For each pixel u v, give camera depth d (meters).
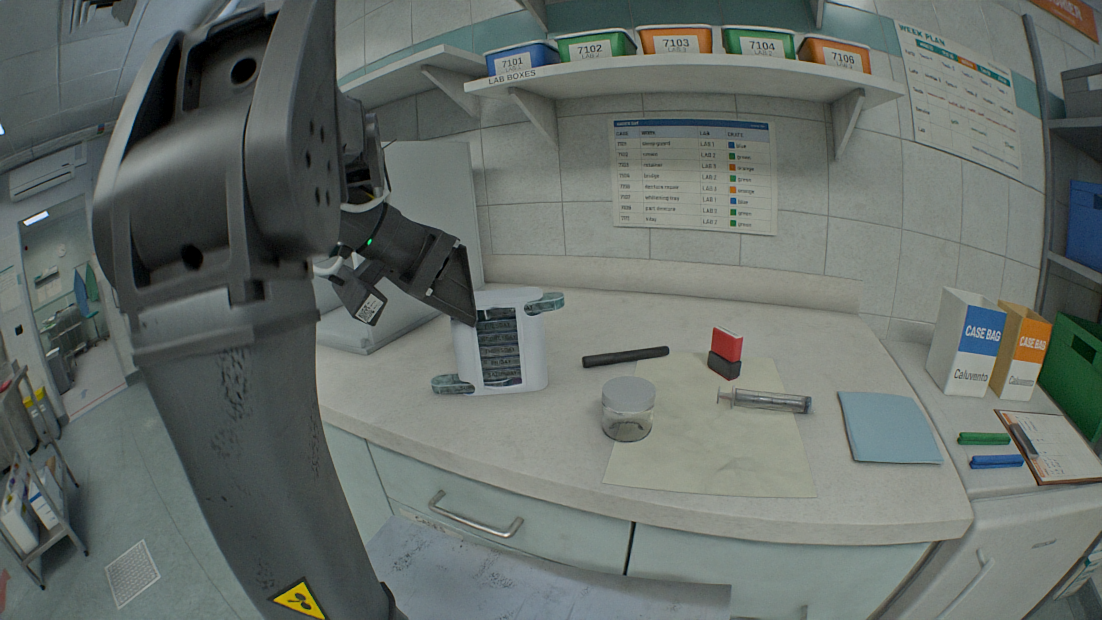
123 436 1.768
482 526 0.449
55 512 0.620
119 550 0.879
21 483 0.535
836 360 0.483
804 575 0.303
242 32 0.106
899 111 0.431
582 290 0.910
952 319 0.379
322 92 0.112
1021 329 0.243
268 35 0.111
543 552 0.471
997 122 0.243
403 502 0.585
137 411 2.124
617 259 0.863
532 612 0.303
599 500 0.337
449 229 0.824
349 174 0.333
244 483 0.094
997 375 0.317
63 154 1.337
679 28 0.477
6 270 0.989
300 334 0.115
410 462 0.524
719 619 0.258
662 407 0.445
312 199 0.103
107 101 1.417
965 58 0.234
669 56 0.473
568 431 0.425
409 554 0.375
